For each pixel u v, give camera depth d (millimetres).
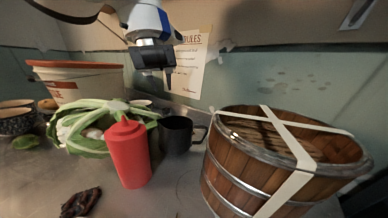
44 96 1322
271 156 102
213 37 350
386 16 186
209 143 180
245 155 115
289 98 296
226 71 364
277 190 108
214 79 397
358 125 244
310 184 99
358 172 92
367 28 199
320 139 172
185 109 483
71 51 1242
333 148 152
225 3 303
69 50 1271
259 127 224
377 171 252
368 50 206
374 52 203
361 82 223
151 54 211
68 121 218
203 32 360
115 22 608
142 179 213
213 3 319
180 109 501
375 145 240
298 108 292
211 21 338
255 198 129
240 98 369
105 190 213
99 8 207
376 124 230
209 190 186
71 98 413
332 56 232
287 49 266
